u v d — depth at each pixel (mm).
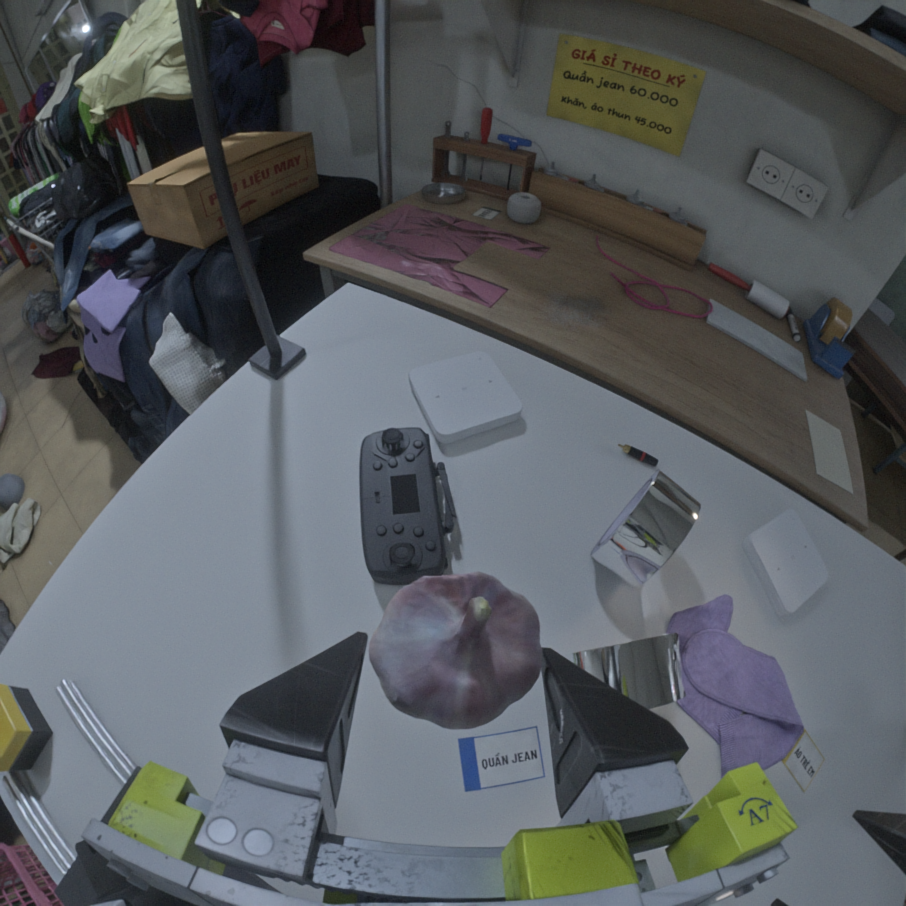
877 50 159
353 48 602
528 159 788
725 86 485
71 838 141
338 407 463
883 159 358
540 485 419
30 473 1135
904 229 424
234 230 334
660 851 202
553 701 107
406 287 631
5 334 1706
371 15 524
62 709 219
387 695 106
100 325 700
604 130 710
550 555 374
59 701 222
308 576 346
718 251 773
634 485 425
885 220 446
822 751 232
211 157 263
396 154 1031
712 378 560
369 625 326
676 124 611
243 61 747
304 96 972
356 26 546
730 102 506
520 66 674
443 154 911
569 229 818
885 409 788
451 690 98
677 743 72
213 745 243
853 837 158
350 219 916
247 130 943
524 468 430
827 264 610
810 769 223
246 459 413
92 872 116
